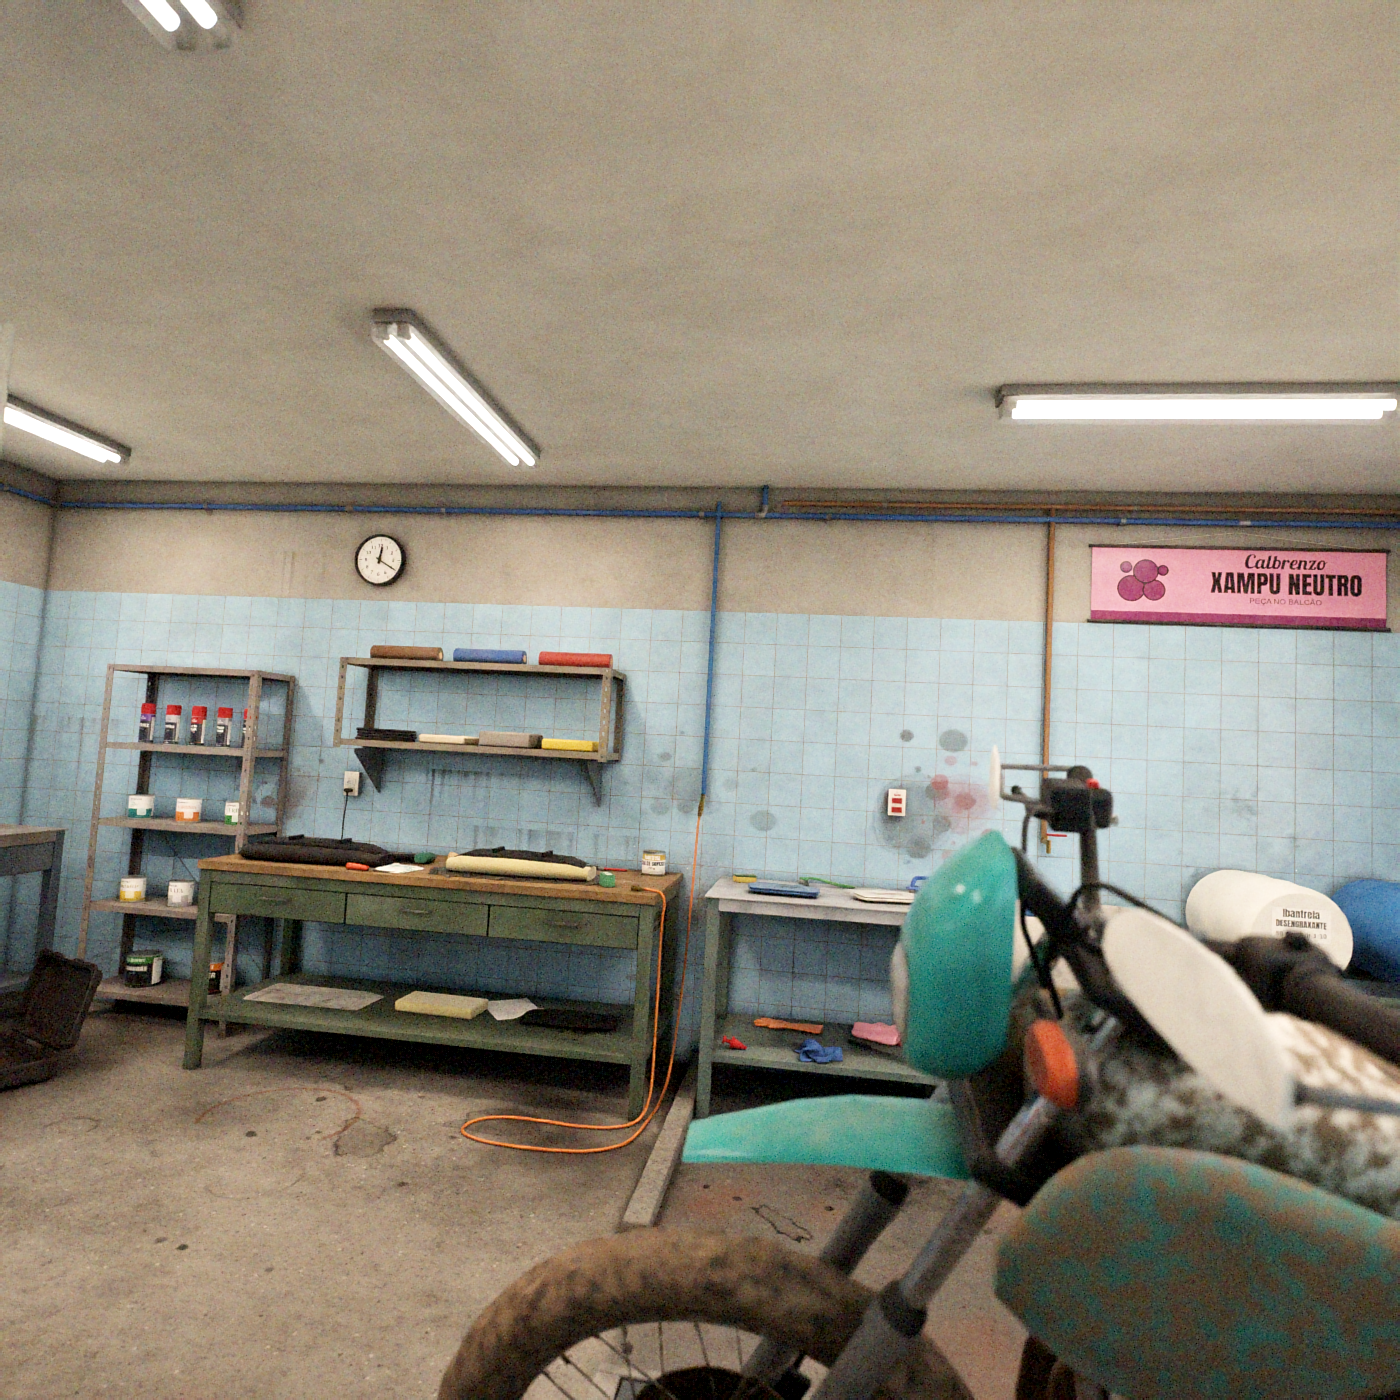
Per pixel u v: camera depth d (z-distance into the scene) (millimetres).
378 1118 3300
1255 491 3881
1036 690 3974
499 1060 3968
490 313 2647
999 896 828
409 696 4391
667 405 3277
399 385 3228
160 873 4505
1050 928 838
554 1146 3149
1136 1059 823
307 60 1688
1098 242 2127
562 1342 1003
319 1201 2694
